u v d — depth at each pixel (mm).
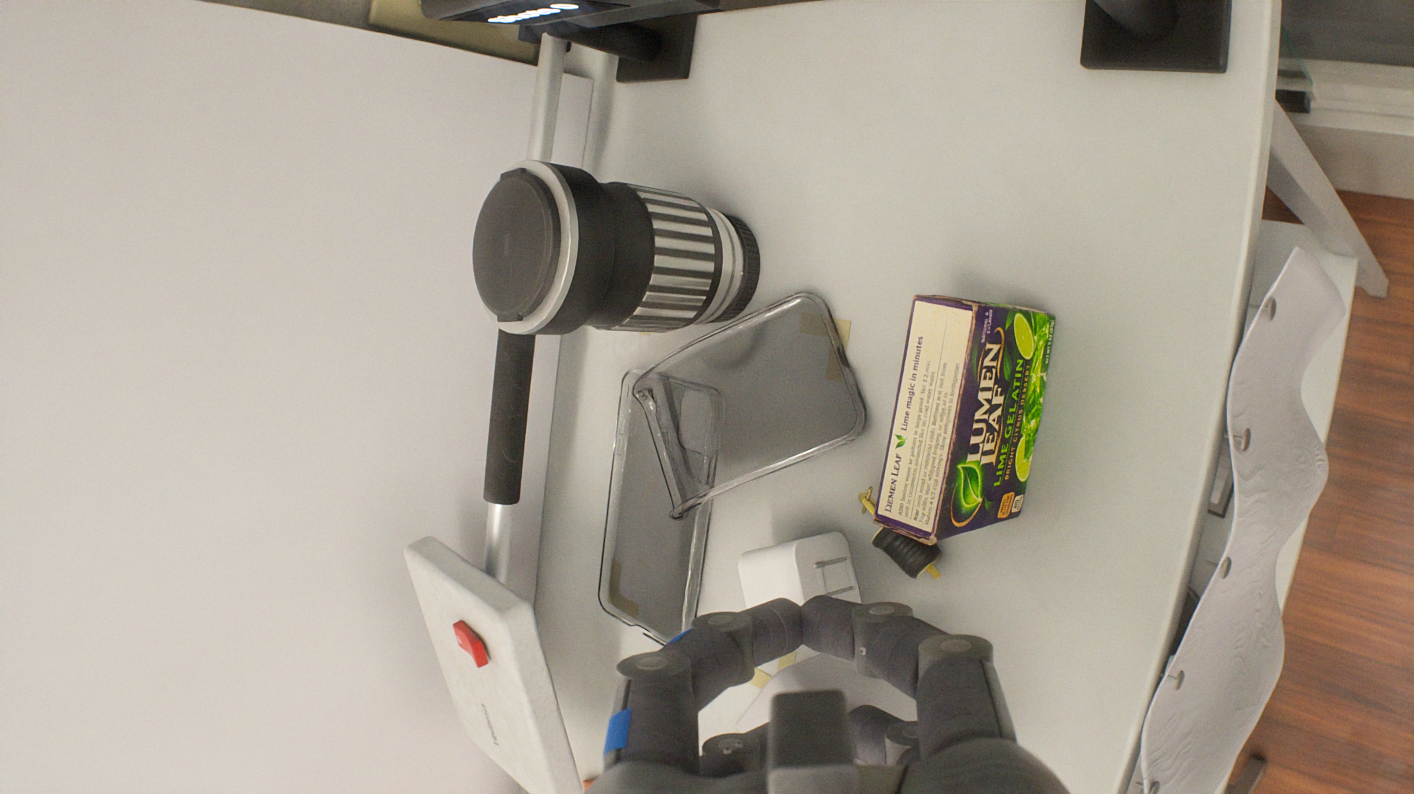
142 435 427
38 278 378
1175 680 324
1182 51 302
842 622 281
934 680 221
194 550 456
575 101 556
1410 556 1035
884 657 257
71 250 386
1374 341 1076
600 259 378
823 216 436
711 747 284
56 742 414
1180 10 301
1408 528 1039
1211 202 305
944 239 388
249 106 430
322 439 495
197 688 468
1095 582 340
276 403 473
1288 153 407
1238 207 298
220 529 464
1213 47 293
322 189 466
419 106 492
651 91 523
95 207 390
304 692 513
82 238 389
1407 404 1043
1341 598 1105
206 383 446
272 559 487
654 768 172
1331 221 552
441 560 483
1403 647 1035
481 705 501
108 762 436
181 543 450
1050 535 354
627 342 540
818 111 436
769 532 463
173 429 438
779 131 454
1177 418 317
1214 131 302
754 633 281
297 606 502
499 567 504
